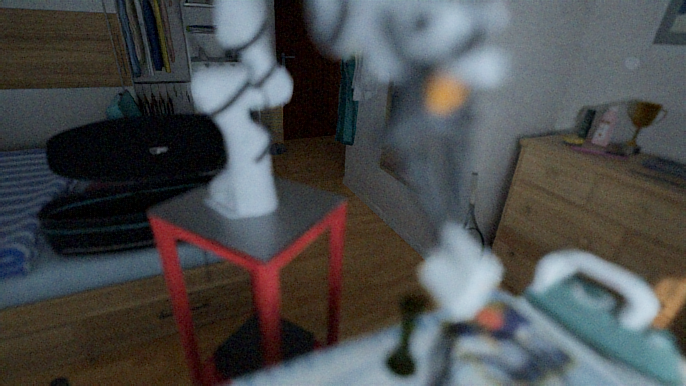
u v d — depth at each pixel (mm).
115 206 1614
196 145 1810
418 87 338
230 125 828
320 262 2225
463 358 590
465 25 283
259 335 1299
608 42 1775
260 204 940
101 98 3166
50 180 1812
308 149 4241
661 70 1599
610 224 1491
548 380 557
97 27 2936
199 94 760
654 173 1428
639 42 1657
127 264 1416
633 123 1614
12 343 1331
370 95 2487
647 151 1696
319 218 938
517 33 1660
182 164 1768
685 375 611
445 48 330
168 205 968
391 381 556
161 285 1494
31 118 3014
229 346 1249
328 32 400
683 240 1272
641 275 1414
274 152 4001
